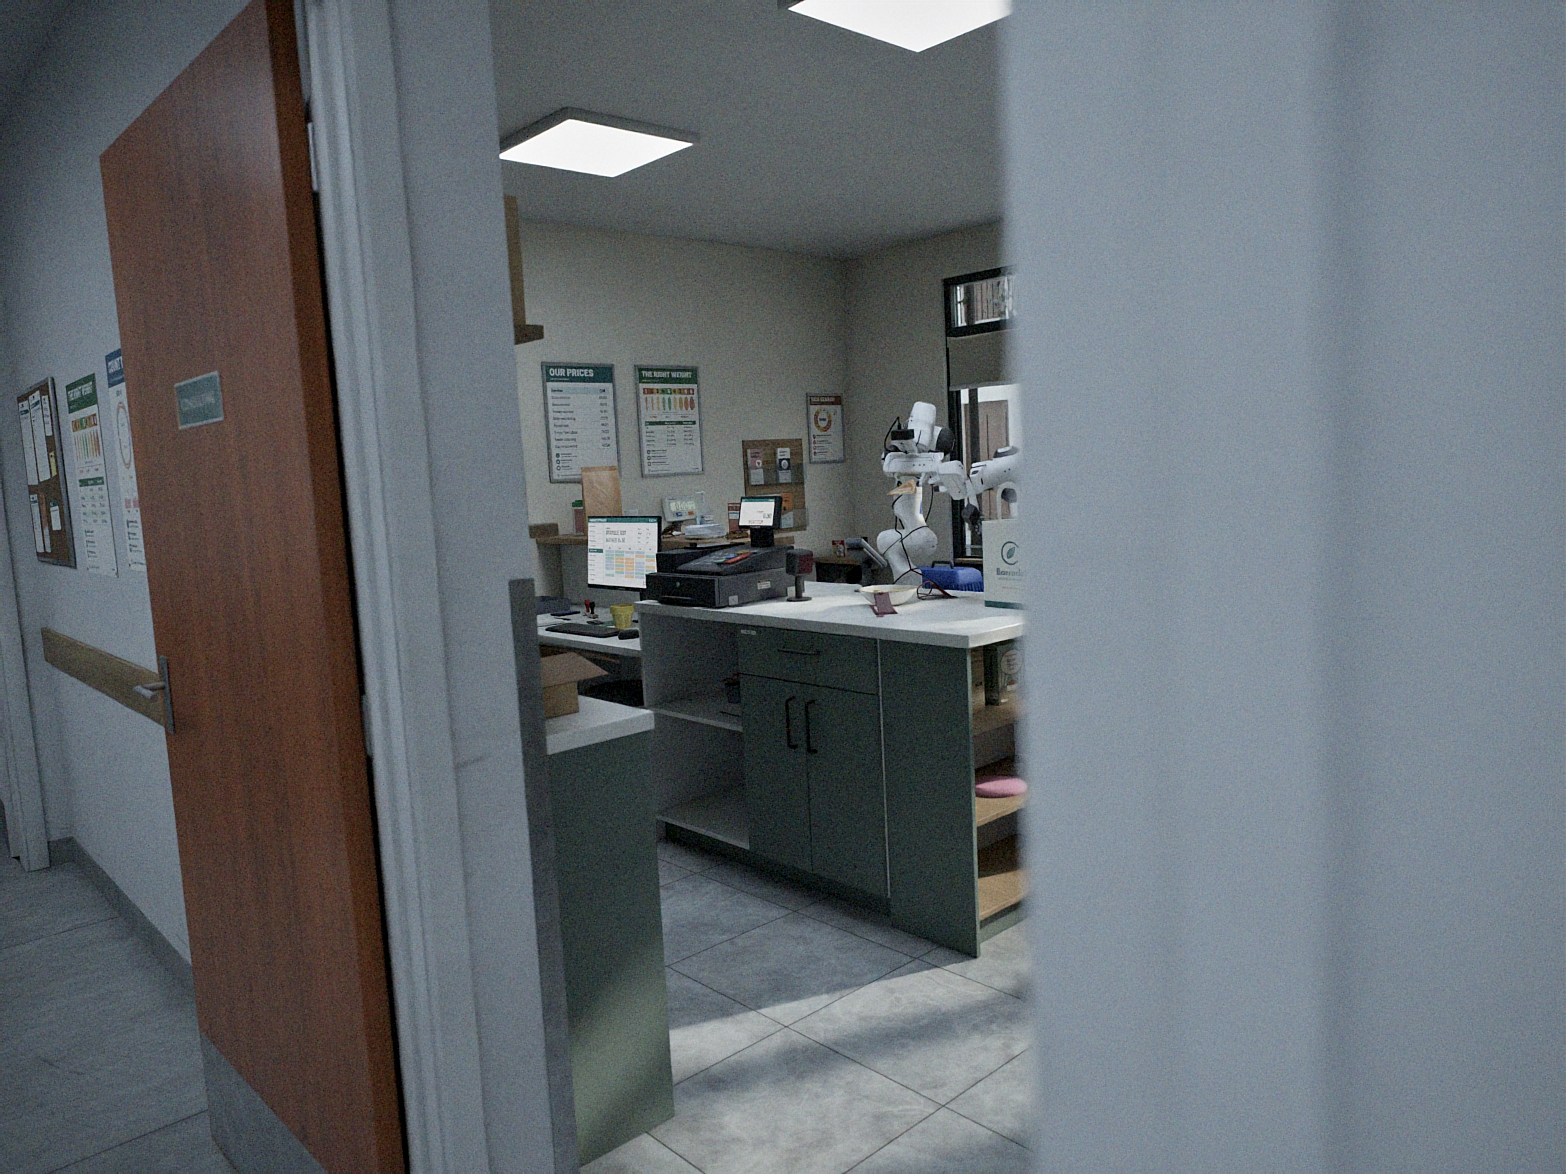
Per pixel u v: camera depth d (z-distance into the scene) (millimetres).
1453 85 200
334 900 1659
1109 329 256
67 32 2902
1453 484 207
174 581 2098
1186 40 223
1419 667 215
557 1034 1706
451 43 1522
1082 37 253
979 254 6245
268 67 1487
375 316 1455
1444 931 217
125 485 2971
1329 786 225
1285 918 228
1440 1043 220
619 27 3195
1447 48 200
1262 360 219
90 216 2939
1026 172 268
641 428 6004
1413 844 220
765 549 3964
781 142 4419
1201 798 239
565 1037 1716
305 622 1618
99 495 3225
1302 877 225
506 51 3330
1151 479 253
